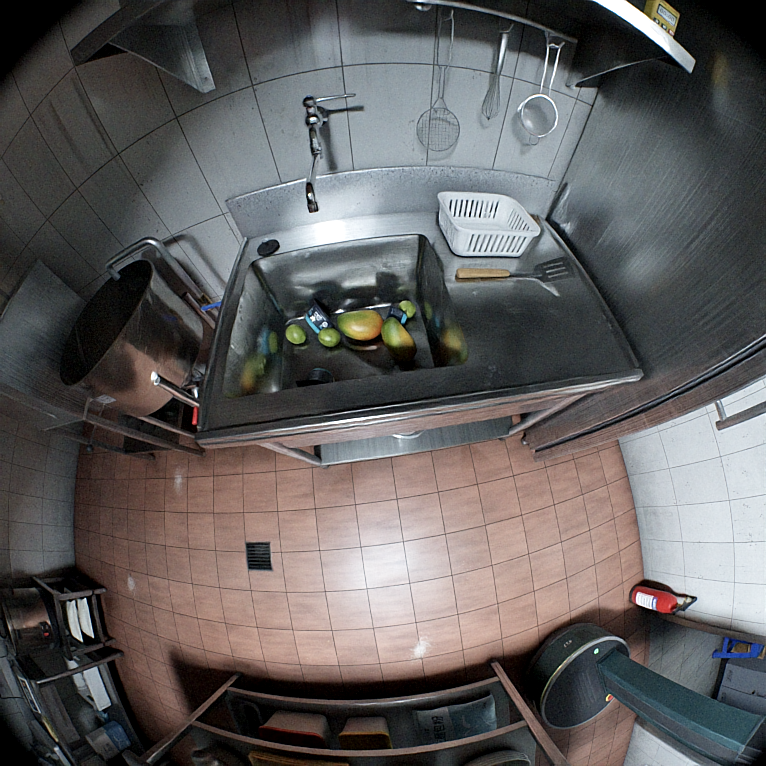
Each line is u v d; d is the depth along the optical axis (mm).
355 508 1083
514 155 474
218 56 155
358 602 926
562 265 507
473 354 450
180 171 360
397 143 447
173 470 1122
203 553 971
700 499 615
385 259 659
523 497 1088
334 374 748
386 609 914
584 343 465
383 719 569
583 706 471
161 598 843
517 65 242
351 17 153
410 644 848
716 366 252
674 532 733
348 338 795
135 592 826
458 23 167
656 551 824
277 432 392
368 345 785
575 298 514
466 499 1093
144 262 483
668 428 823
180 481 1102
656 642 672
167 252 423
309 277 672
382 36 201
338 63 248
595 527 1008
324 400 419
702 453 628
